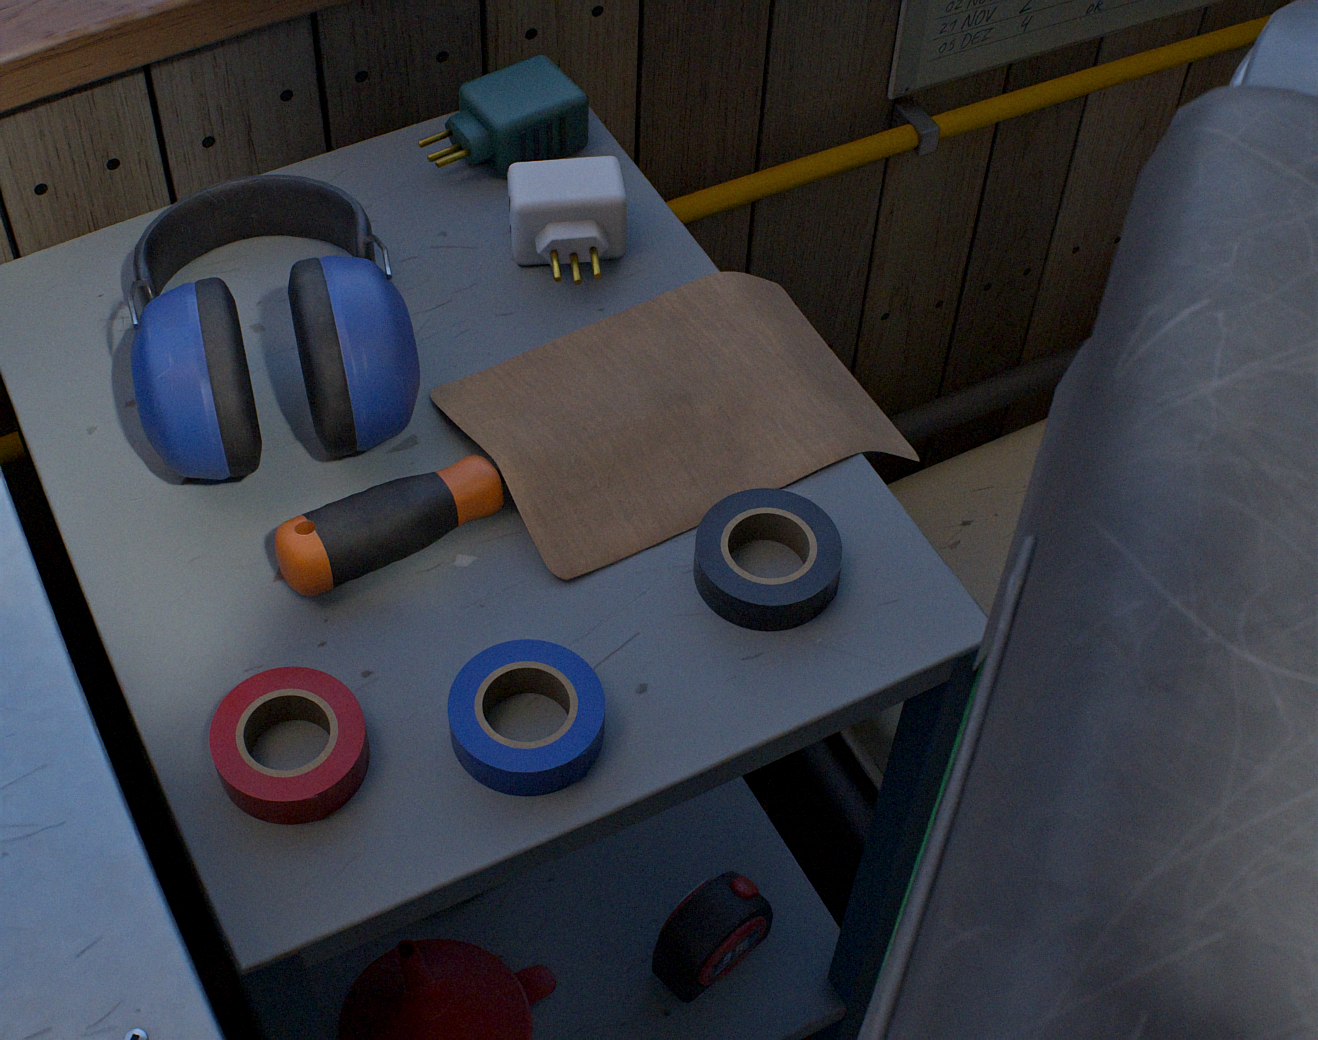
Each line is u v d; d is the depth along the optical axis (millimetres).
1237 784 138
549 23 1013
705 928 1012
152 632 743
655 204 916
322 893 672
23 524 1096
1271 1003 127
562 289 875
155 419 739
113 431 810
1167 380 168
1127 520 158
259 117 960
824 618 760
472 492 768
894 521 794
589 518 780
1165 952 129
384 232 897
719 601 751
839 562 755
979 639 756
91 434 809
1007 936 133
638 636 751
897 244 1336
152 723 715
